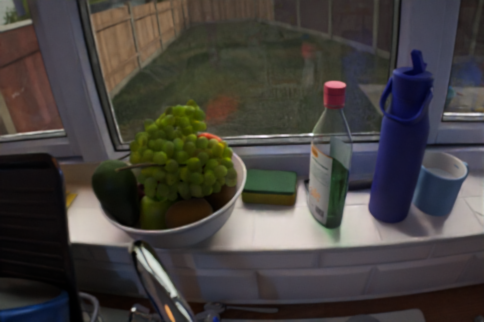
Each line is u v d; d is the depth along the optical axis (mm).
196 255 472
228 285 509
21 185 433
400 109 383
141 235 388
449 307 457
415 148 392
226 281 503
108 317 500
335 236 462
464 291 478
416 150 394
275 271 485
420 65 364
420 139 386
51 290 375
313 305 513
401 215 460
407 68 386
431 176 440
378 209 471
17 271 439
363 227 472
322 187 443
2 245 441
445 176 482
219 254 467
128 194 415
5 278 402
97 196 409
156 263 272
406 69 382
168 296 244
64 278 428
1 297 301
